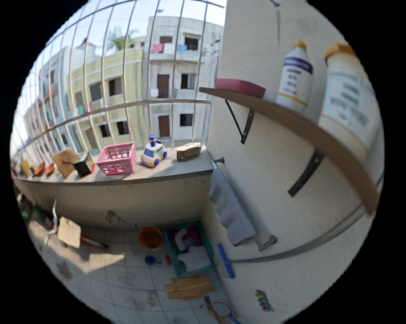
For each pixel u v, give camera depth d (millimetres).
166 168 522
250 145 330
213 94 212
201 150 684
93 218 639
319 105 98
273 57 156
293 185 179
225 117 456
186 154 597
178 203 768
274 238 205
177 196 703
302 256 92
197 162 585
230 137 441
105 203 550
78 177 346
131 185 521
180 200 747
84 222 659
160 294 362
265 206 269
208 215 811
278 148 225
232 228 325
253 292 172
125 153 520
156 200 669
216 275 621
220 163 552
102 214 626
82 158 343
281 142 214
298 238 131
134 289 321
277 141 226
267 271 178
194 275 612
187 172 516
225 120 460
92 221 673
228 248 486
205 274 634
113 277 340
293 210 171
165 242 909
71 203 432
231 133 430
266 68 194
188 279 522
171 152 636
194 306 275
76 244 241
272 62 167
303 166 157
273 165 245
